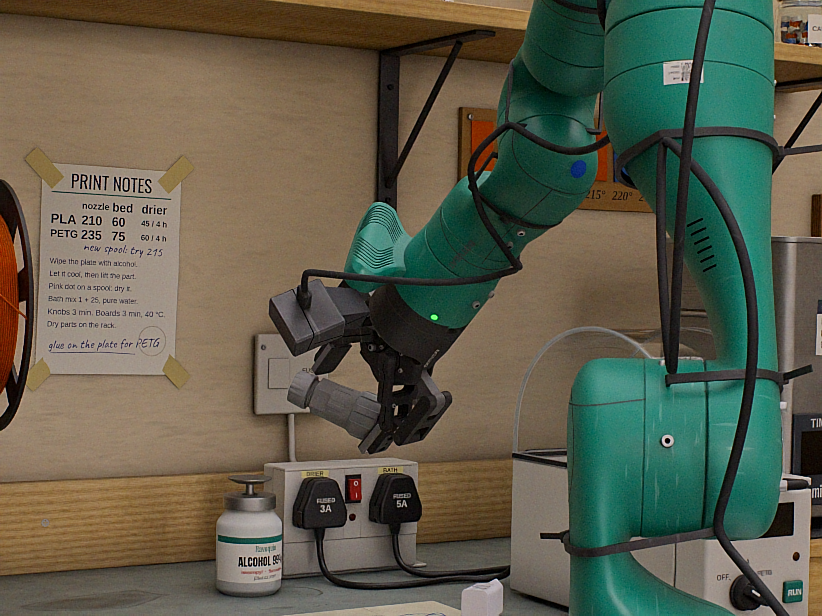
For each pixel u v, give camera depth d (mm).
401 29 1626
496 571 1639
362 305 1201
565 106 1123
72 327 1615
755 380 723
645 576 819
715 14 837
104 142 1629
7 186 1237
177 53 1666
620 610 786
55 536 1593
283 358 1724
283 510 1578
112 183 1632
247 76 1707
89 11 1550
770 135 848
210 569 1628
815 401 1456
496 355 1879
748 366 720
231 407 1709
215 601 1471
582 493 794
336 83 1762
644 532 809
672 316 766
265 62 1717
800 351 1445
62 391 1614
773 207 2093
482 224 1161
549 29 1051
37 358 1598
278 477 1588
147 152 1653
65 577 1568
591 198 1931
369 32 1651
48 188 1599
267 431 1731
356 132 1776
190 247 1680
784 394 1440
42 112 1595
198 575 1594
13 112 1580
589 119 1136
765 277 816
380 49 1775
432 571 1609
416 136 1740
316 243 1755
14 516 1571
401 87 1803
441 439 1844
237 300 1709
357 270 1201
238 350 1711
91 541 1612
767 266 822
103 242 1628
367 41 1715
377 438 1321
